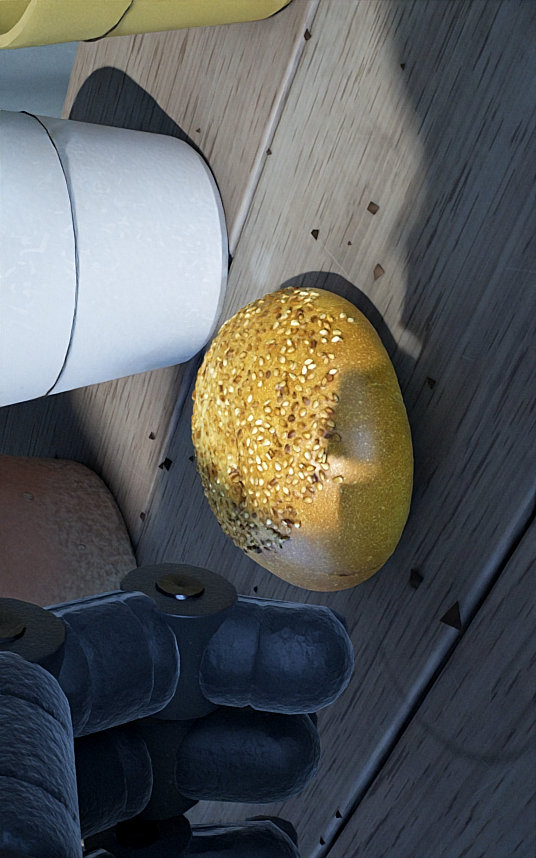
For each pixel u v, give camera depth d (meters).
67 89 0.521
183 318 0.394
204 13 0.339
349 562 0.322
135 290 0.379
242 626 0.173
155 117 0.431
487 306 0.296
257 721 0.186
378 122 0.324
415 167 0.313
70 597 0.456
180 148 0.400
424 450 0.321
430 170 0.308
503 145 0.285
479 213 0.295
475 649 0.312
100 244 0.369
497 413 0.296
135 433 0.468
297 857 0.192
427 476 0.321
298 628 0.174
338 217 0.344
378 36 0.320
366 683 0.353
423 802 0.336
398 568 0.336
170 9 0.330
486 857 0.314
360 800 0.369
